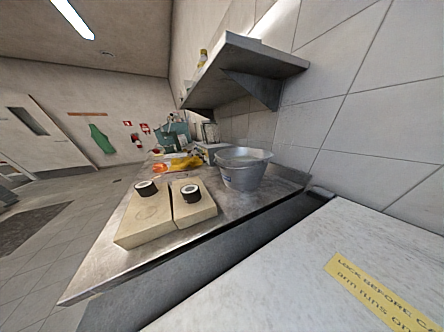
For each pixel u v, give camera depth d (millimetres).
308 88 339
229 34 204
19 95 1694
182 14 918
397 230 216
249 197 396
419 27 183
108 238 267
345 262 170
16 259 836
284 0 321
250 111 586
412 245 189
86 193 1694
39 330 530
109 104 2307
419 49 189
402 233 210
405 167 237
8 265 800
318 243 199
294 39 330
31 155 2044
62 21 1138
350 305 131
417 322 118
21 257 849
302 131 393
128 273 207
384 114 238
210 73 326
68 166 2338
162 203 311
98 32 1283
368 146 272
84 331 135
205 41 754
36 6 995
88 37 1271
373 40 222
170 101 2752
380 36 215
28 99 1744
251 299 138
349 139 297
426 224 237
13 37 1300
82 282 191
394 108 226
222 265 194
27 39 1335
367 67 238
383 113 239
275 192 418
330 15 258
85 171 2501
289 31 334
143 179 575
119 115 2456
